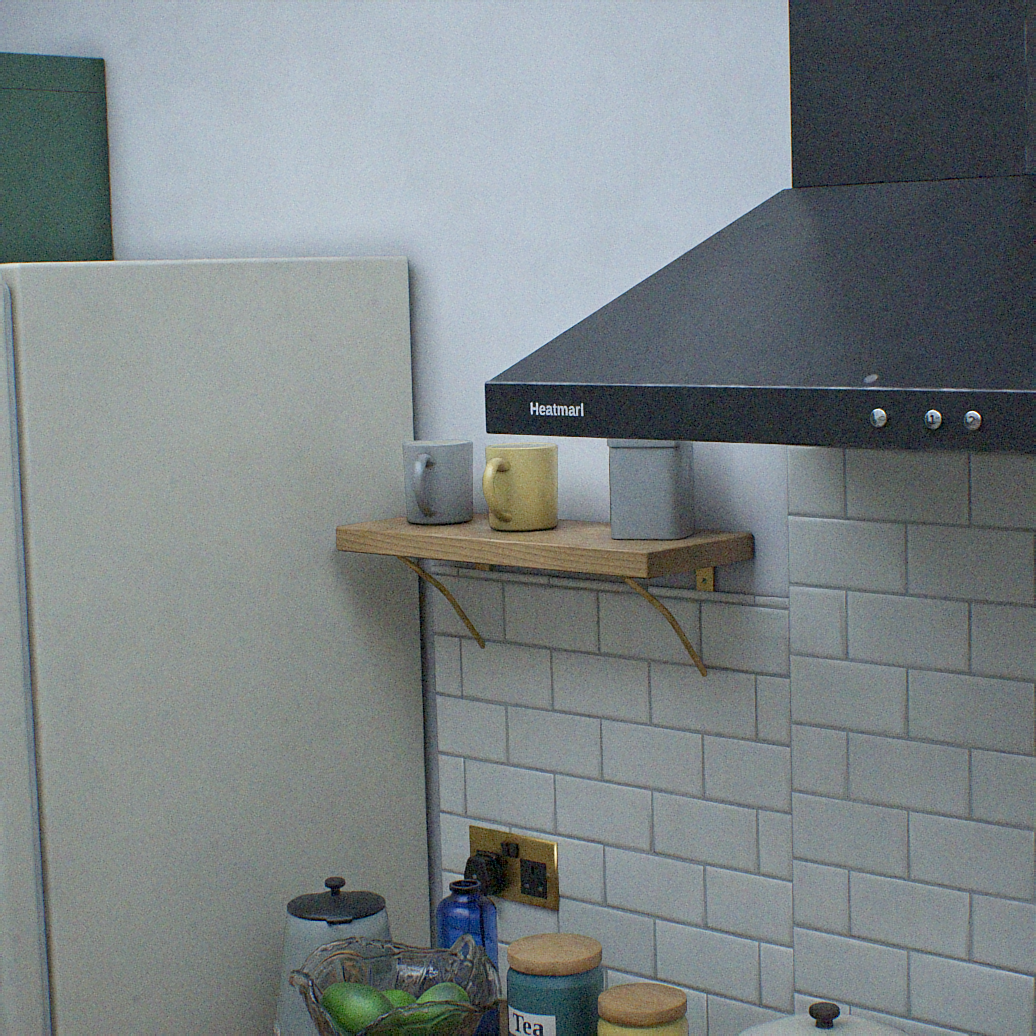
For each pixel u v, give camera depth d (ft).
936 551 7.410
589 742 8.560
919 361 5.670
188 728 8.208
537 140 8.466
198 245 9.894
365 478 8.823
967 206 6.173
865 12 6.486
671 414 6.114
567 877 8.712
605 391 6.268
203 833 8.289
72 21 10.358
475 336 8.792
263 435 8.408
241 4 9.538
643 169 8.130
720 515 8.051
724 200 7.894
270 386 8.421
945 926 7.534
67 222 10.108
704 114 7.915
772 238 6.516
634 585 7.787
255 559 8.411
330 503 8.688
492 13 8.556
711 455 8.051
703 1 7.866
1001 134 6.224
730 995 8.209
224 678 8.327
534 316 8.568
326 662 8.717
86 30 10.293
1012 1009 7.384
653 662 8.307
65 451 7.725
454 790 9.093
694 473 8.113
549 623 8.639
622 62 8.145
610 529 8.173
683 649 8.195
